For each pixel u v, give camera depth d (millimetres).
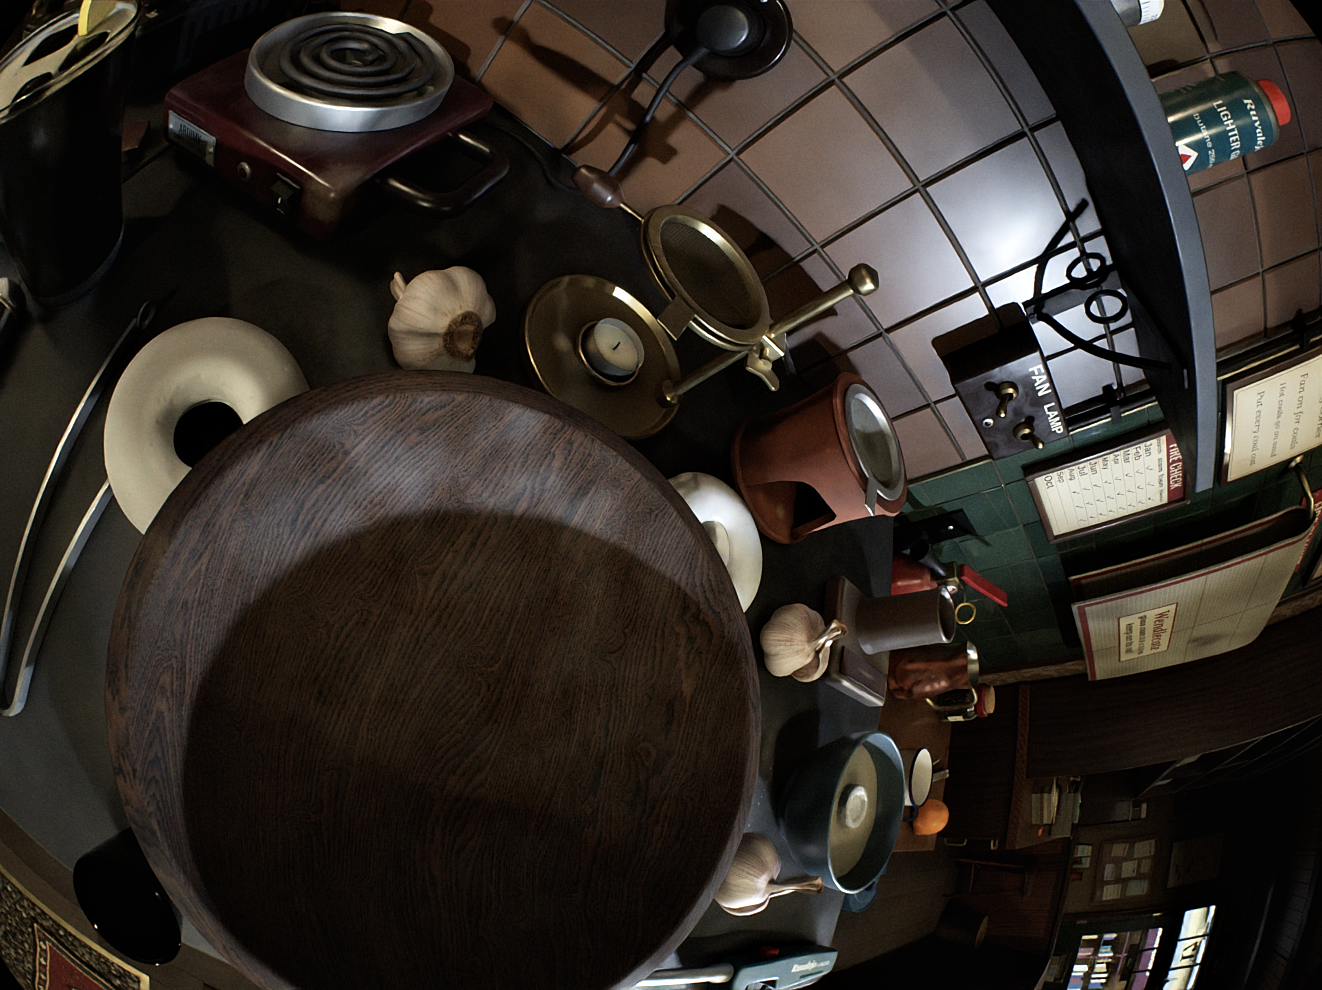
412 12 218
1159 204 119
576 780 200
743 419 387
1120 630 532
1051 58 127
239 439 107
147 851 53
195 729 92
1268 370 205
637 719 218
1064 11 78
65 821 50
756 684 217
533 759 196
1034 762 875
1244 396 244
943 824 681
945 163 253
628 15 222
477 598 200
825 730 358
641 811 197
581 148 323
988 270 308
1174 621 466
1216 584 369
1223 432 293
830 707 369
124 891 51
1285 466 260
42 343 80
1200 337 148
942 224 296
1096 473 429
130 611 74
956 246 306
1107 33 67
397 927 116
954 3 154
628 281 342
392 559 174
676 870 176
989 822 872
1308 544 291
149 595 80
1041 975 1294
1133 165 123
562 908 157
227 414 153
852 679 362
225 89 112
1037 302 305
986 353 347
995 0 128
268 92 120
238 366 131
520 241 284
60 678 74
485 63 265
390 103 162
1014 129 208
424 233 238
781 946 266
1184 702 617
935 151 249
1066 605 681
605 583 222
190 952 336
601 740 212
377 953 100
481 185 216
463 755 178
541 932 144
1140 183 127
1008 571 654
